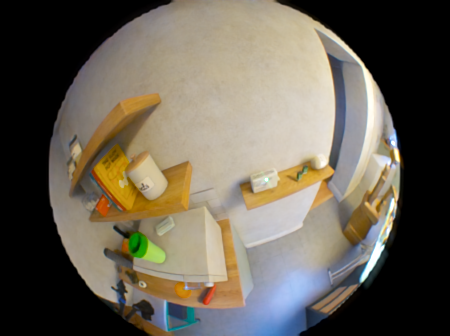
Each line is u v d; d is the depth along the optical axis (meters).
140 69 0.219
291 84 0.322
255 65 0.281
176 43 0.189
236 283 0.431
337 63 0.398
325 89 0.309
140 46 0.142
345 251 0.624
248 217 0.830
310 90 0.328
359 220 0.574
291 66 0.269
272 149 0.504
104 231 0.591
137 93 0.278
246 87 0.336
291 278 0.807
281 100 0.368
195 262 0.357
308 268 0.801
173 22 0.102
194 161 0.496
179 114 0.369
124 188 0.350
